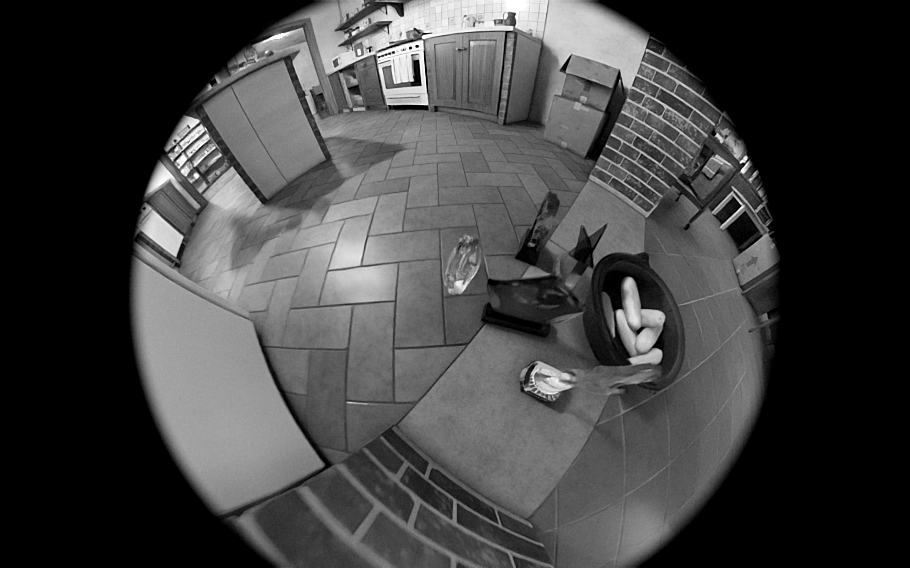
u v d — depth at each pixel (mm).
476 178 814
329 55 1263
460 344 475
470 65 917
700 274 586
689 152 329
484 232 644
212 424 122
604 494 259
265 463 168
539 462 334
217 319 287
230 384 222
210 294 297
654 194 630
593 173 836
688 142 302
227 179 1768
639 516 180
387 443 288
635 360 350
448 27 829
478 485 315
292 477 192
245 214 864
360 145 1136
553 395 363
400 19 797
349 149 1123
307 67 2216
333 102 2085
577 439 350
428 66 1069
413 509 162
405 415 396
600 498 255
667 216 806
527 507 277
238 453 133
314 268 590
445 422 388
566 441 351
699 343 418
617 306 506
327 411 386
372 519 110
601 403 385
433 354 461
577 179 865
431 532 131
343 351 461
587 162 1015
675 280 562
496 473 328
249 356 342
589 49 518
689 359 398
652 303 435
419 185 789
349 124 1626
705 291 534
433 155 946
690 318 473
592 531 202
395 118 1510
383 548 78
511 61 753
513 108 1206
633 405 369
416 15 727
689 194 604
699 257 652
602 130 981
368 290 545
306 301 530
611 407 376
